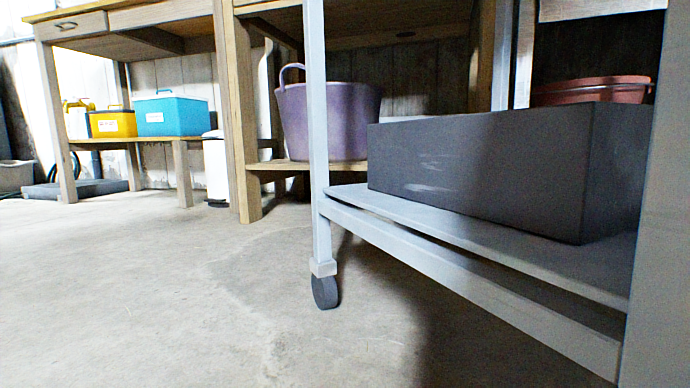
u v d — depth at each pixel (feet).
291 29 4.053
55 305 1.861
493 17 2.539
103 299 1.921
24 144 7.281
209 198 4.519
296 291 1.971
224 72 3.840
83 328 1.622
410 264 0.915
